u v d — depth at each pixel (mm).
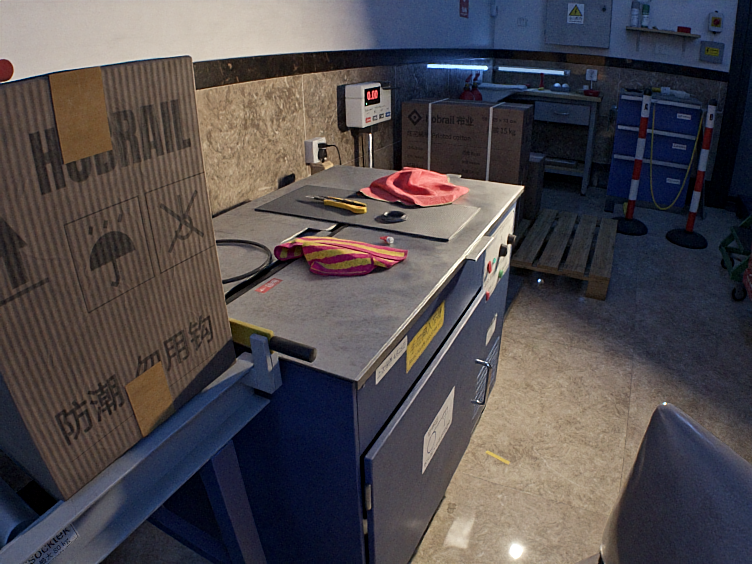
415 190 1189
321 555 807
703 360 1788
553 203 3581
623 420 1522
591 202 3616
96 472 418
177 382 504
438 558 1116
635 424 1500
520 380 1739
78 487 399
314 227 1010
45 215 336
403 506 841
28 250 328
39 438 357
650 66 3387
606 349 1891
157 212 439
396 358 699
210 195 1449
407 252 869
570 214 2981
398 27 2339
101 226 387
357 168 1456
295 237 997
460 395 1060
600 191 3891
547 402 1625
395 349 688
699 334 1957
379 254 858
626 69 3491
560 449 1427
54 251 350
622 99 3250
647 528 503
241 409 627
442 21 2824
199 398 541
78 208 362
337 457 657
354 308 710
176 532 755
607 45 3367
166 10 1156
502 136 2182
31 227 327
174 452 531
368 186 1278
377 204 1127
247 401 641
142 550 1107
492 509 1244
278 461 730
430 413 868
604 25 3313
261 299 738
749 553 379
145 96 397
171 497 1016
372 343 629
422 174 1355
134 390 450
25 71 866
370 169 1442
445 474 1101
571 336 1984
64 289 364
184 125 445
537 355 1873
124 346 432
